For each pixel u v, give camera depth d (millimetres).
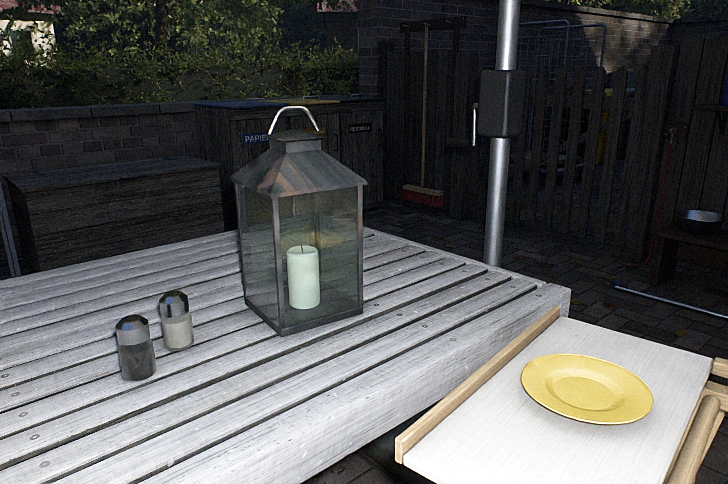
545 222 3726
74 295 932
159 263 1085
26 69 6192
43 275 1025
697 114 2885
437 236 3806
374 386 656
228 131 3505
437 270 1035
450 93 4092
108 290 952
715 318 2534
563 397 617
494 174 1345
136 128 3714
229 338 777
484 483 501
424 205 4691
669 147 2968
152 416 602
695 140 2918
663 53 2895
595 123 3320
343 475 1144
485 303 886
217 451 546
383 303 889
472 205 4174
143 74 7328
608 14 6943
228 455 540
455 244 3627
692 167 2957
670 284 2925
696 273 3086
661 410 605
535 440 558
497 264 1416
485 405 617
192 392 662
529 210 3801
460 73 3914
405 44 4301
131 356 656
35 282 991
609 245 3593
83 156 3532
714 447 1669
